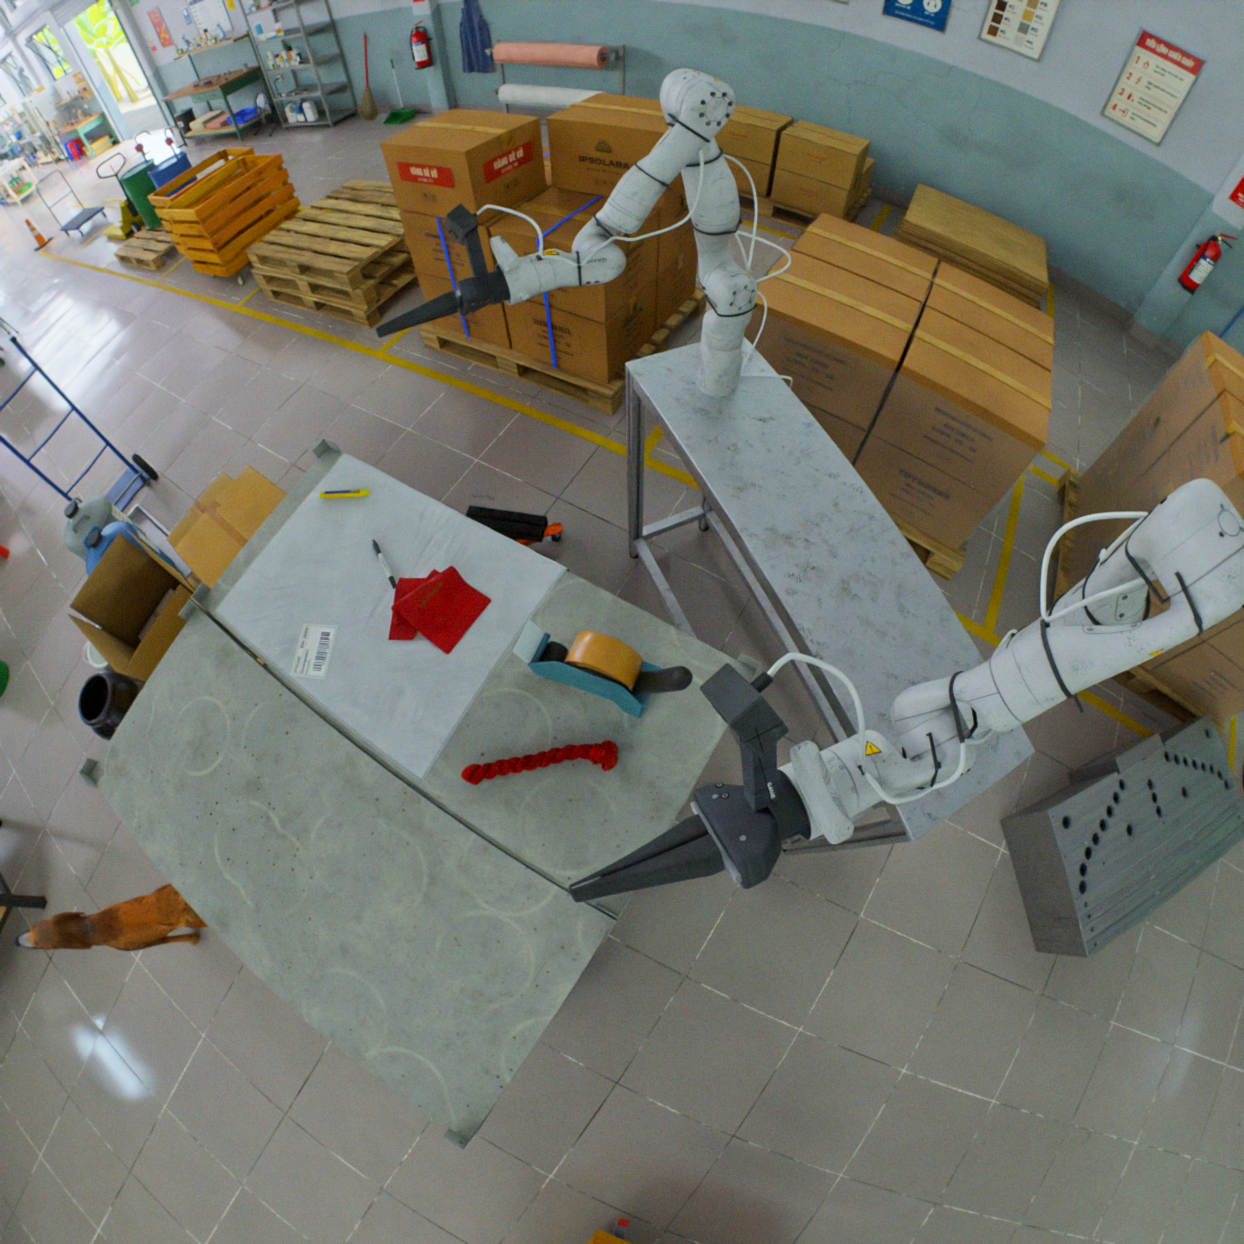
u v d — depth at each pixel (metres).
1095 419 2.606
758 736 0.430
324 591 0.979
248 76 4.326
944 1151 1.261
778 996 1.545
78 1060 1.251
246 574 0.995
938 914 1.630
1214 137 1.704
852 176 2.758
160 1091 1.264
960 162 2.931
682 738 0.878
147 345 2.949
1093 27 1.669
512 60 3.428
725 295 1.019
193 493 2.352
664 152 0.694
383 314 2.849
